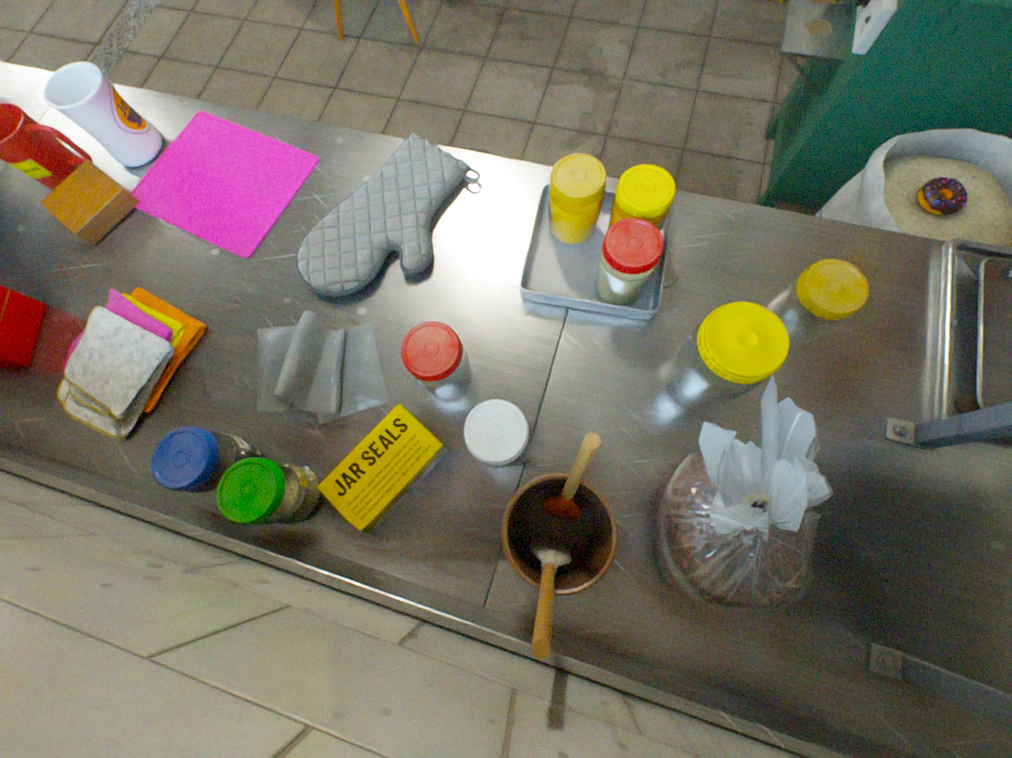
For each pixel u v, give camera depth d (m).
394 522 0.567
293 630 0.337
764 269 0.630
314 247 0.661
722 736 0.390
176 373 0.648
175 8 2.196
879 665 0.484
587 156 0.574
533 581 0.416
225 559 0.457
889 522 0.527
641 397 0.590
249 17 2.139
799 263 0.629
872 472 0.544
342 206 0.679
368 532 0.544
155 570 0.371
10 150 0.680
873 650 0.488
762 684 0.490
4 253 0.732
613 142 1.783
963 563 0.510
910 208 1.119
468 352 0.626
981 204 1.104
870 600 0.506
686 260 0.643
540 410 0.596
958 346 0.576
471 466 0.580
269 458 0.602
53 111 0.818
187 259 0.704
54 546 0.356
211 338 0.660
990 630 0.489
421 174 0.685
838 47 1.196
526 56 1.945
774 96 1.792
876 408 0.565
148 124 0.751
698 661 0.500
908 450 0.548
